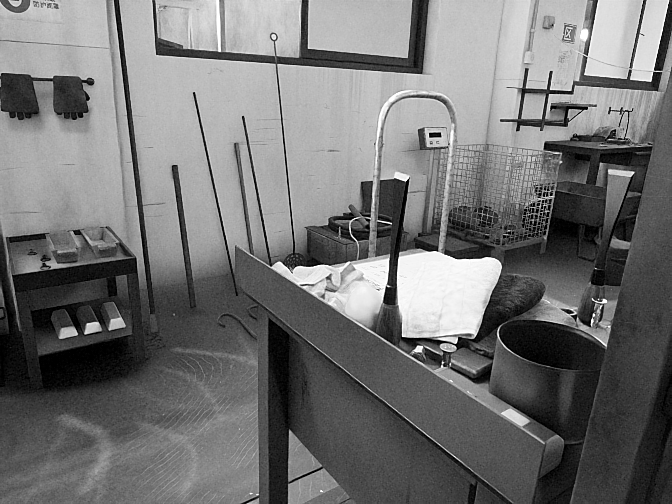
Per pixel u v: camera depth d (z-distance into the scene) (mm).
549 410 533
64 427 1742
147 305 2741
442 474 653
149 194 2816
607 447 378
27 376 2037
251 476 1551
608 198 794
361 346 635
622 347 358
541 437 500
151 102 2688
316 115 3292
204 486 1505
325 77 3252
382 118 2076
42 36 2132
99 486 1491
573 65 4740
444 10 3663
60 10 2142
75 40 2203
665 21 5787
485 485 490
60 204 2349
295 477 1554
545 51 4061
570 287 3241
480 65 4031
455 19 3747
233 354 2265
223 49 5023
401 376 576
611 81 5423
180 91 2758
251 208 3208
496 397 564
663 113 315
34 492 1460
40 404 1862
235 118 2981
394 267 708
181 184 2905
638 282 342
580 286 3265
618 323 358
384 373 603
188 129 2840
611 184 787
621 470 372
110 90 2337
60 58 2190
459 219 4006
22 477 1514
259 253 3335
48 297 2431
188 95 2788
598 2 4920
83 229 2290
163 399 1919
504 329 618
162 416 1819
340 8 3331
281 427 1031
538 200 3721
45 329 2168
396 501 749
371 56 3564
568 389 522
